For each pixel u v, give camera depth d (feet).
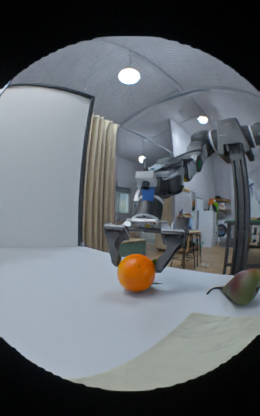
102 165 6.735
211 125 15.106
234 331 0.410
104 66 7.531
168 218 15.013
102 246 6.933
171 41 3.541
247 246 1.652
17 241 2.067
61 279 1.139
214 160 22.886
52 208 2.495
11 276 0.964
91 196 6.397
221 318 0.563
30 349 0.291
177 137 15.060
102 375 0.265
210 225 16.483
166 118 14.435
